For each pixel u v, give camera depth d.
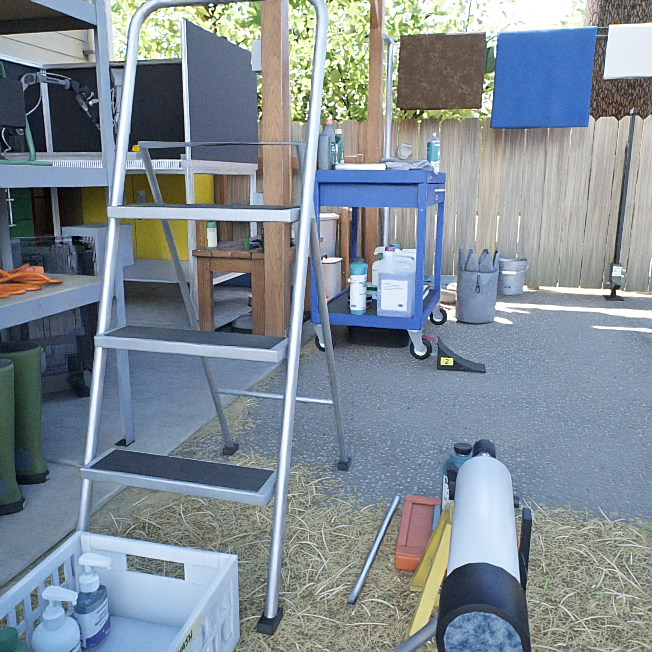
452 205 4.624
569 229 4.441
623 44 3.849
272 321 2.784
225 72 3.582
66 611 1.169
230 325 3.392
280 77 2.544
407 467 1.761
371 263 4.680
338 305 3.073
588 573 1.288
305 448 1.884
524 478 1.700
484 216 4.578
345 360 2.803
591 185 4.341
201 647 0.929
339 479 1.688
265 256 2.727
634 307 4.004
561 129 4.317
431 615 1.162
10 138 3.549
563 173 4.373
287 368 1.145
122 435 1.918
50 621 0.945
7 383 1.432
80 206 5.475
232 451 1.819
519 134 4.397
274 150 2.615
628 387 2.466
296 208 1.190
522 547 0.805
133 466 1.202
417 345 2.779
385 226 4.665
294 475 1.713
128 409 1.873
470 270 3.441
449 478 1.082
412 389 2.423
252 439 1.946
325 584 1.223
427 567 1.200
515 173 4.458
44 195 5.557
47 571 1.023
